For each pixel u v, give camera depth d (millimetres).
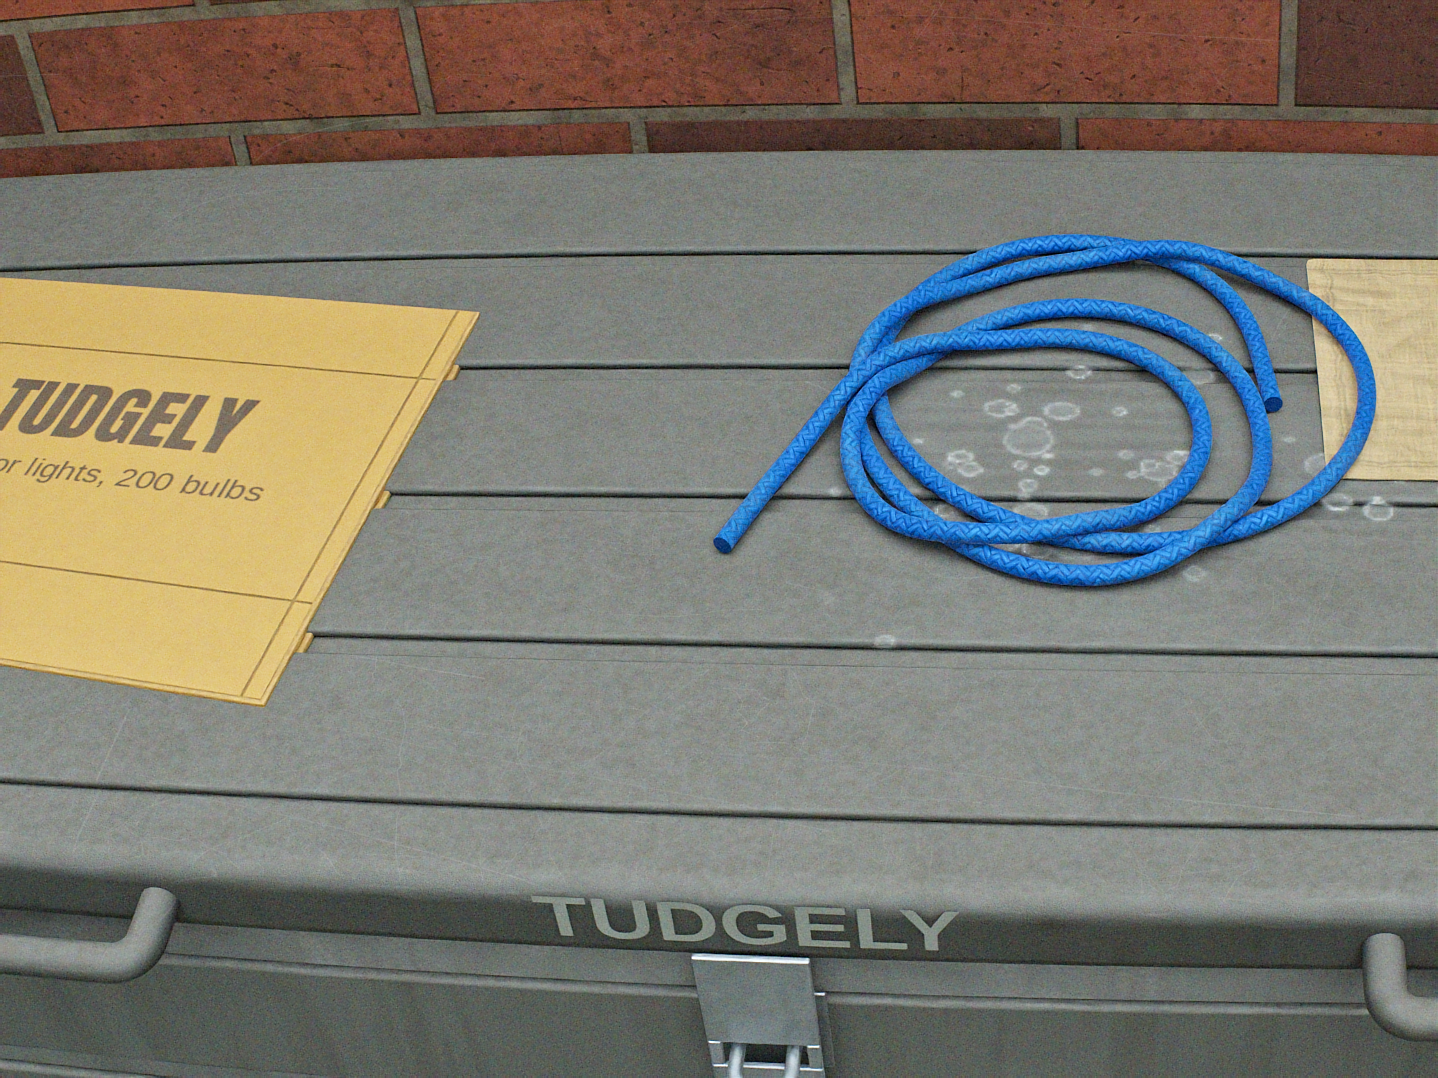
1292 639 870
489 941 855
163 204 1177
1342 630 871
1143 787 825
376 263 1123
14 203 1197
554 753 866
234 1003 927
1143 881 800
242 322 1086
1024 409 985
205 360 1067
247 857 850
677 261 1097
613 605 922
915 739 853
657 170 1148
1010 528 905
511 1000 897
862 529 940
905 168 1128
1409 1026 760
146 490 1001
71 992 941
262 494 990
